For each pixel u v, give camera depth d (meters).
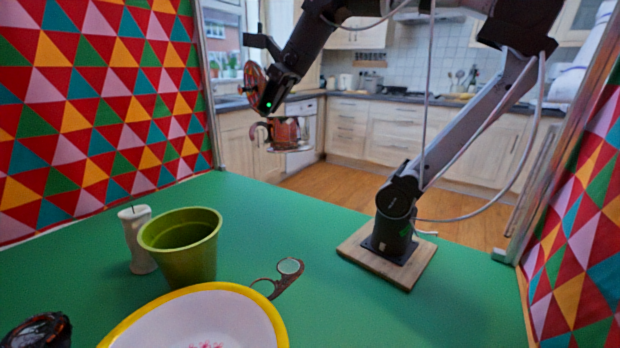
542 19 0.264
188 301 0.351
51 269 0.450
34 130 0.495
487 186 2.484
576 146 0.390
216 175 0.837
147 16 0.609
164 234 0.419
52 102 0.503
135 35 0.595
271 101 0.474
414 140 2.697
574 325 0.285
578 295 0.289
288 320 0.371
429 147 0.385
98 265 0.461
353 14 0.385
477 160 2.459
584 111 0.363
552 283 0.344
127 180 0.665
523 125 2.181
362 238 0.533
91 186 0.593
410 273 0.446
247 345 0.324
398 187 0.409
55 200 0.550
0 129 0.460
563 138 0.385
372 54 3.153
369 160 3.049
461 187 2.671
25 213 0.513
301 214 0.633
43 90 0.488
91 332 0.348
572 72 1.571
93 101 0.567
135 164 0.668
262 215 0.624
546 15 0.262
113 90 0.589
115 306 0.385
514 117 2.195
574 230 0.327
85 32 0.526
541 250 0.424
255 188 0.758
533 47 0.271
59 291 0.408
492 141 2.343
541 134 2.145
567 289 0.309
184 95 0.736
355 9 0.374
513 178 0.276
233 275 0.447
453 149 0.367
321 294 0.414
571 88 1.546
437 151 0.379
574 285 0.298
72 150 0.547
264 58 2.870
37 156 0.509
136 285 0.422
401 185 0.401
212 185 0.769
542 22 0.266
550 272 0.358
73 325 0.356
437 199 2.545
